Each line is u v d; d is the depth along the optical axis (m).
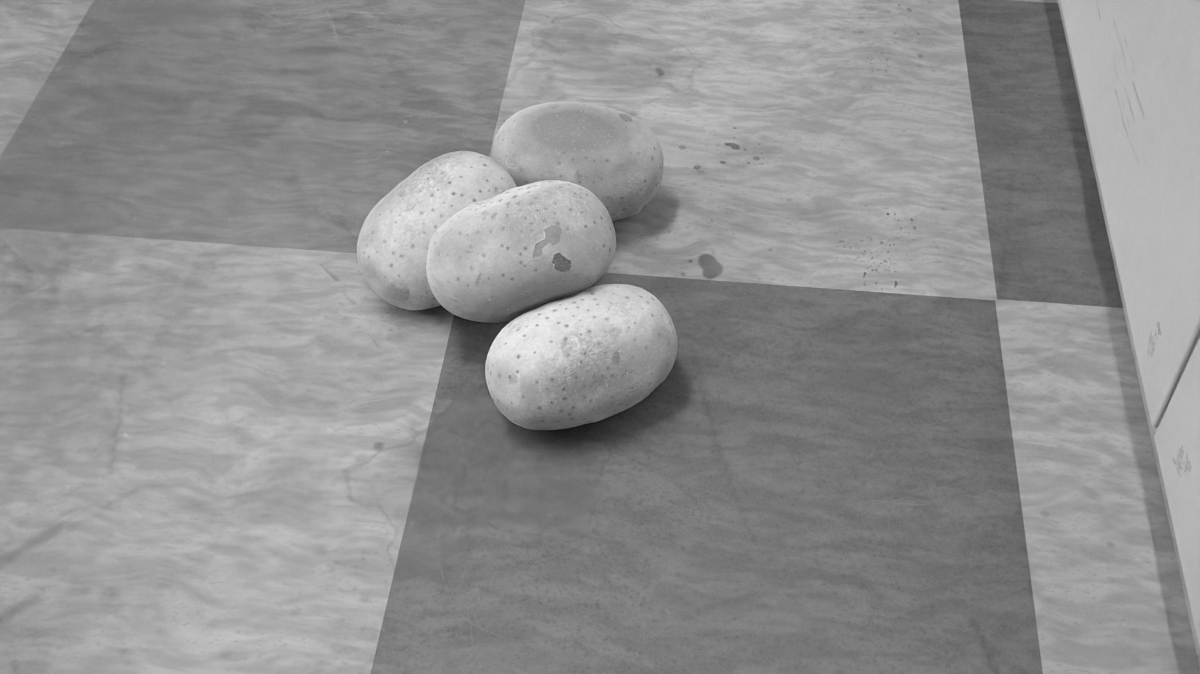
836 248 0.827
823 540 0.687
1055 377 0.760
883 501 0.703
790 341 0.776
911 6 0.995
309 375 0.758
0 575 0.671
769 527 0.692
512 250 0.699
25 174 0.868
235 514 0.696
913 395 0.750
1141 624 0.656
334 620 0.655
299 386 0.752
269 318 0.786
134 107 0.913
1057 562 0.679
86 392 0.749
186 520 0.693
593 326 0.699
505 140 0.813
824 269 0.815
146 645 0.646
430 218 0.754
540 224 0.697
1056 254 0.824
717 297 0.799
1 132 0.895
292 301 0.795
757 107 0.917
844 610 0.660
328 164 0.875
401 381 0.755
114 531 0.689
